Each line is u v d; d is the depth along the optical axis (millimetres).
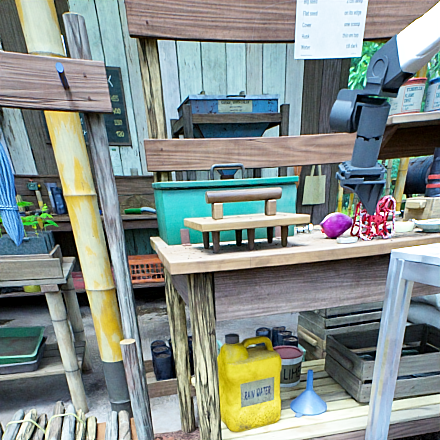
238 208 1157
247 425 1263
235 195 984
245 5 1192
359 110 936
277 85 3754
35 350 1876
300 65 3744
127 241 3946
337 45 1281
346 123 944
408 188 5352
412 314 2466
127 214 3329
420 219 1275
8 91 1014
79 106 1052
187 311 3490
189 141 1277
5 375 1839
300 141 1357
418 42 820
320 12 1240
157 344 2196
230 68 3619
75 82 1034
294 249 992
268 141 1332
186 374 1619
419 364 1373
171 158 1283
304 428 1281
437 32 801
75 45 1034
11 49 3264
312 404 1356
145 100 1245
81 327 2230
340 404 1413
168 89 3566
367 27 1287
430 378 1407
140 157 3711
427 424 1353
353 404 1409
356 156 957
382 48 855
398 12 1294
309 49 1265
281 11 1217
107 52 3388
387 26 1300
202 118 3036
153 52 1197
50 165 3573
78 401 1879
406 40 827
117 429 1440
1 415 1943
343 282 1061
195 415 1868
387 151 1442
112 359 1619
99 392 2125
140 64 1214
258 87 3723
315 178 4112
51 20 1212
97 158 1127
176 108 3629
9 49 3262
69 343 1766
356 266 1051
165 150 1271
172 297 1479
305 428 1281
